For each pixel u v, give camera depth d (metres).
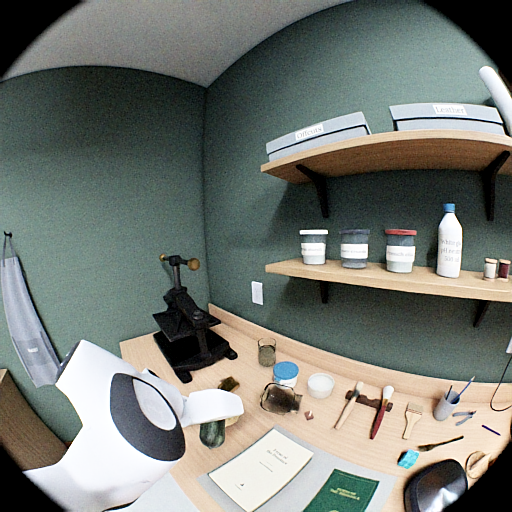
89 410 0.070
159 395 0.143
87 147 0.569
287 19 0.335
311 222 0.640
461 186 0.233
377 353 0.489
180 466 0.223
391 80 0.263
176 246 1.078
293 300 0.749
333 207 0.567
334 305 0.612
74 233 0.616
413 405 0.292
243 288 0.984
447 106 0.108
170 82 0.800
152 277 0.976
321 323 0.659
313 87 0.484
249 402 0.495
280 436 0.314
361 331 0.537
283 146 0.443
